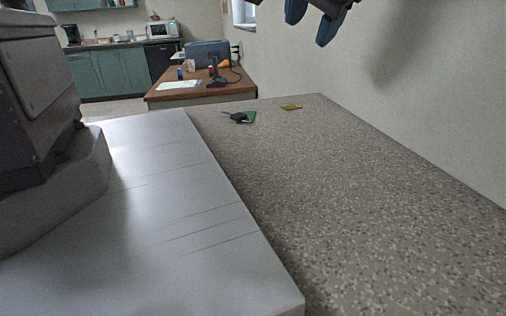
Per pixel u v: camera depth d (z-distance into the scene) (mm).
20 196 212
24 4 388
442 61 299
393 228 235
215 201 259
